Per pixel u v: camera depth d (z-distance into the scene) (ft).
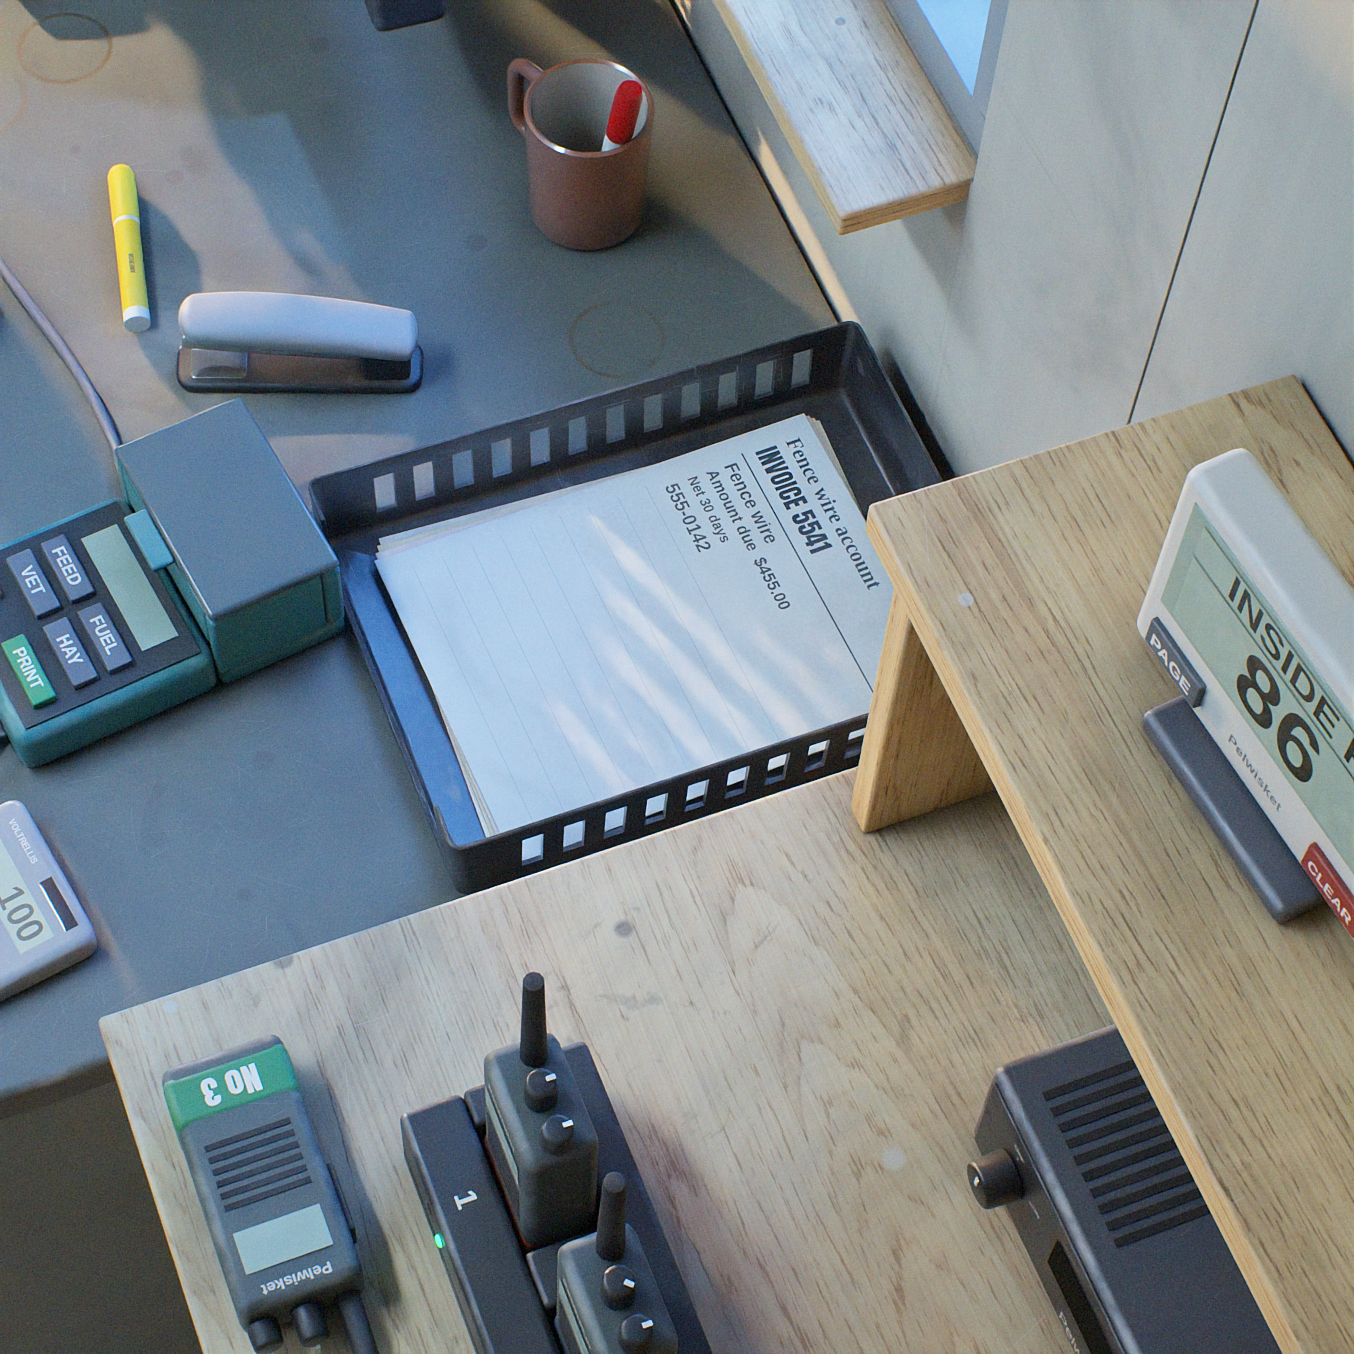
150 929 5.105
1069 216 4.616
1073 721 3.705
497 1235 4.109
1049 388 4.920
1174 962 3.536
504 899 4.562
